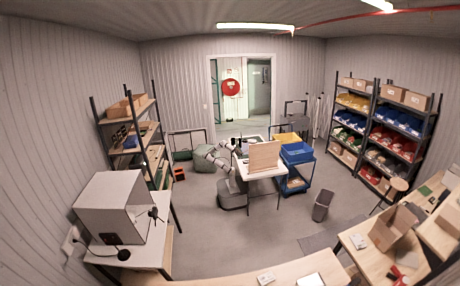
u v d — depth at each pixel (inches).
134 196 61.94
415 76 68.65
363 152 104.28
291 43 145.47
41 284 17.94
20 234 18.83
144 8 51.75
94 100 65.71
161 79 139.31
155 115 149.55
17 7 16.67
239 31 129.87
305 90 165.20
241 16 80.85
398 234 34.57
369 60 103.48
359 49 110.50
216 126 227.28
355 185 105.94
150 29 88.72
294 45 146.56
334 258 36.38
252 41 139.81
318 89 167.05
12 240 16.09
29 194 25.75
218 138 193.51
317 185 112.44
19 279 13.48
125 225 42.55
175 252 71.96
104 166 69.51
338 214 85.99
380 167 89.89
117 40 87.22
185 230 85.20
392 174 80.60
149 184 87.53
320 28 102.57
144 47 126.43
